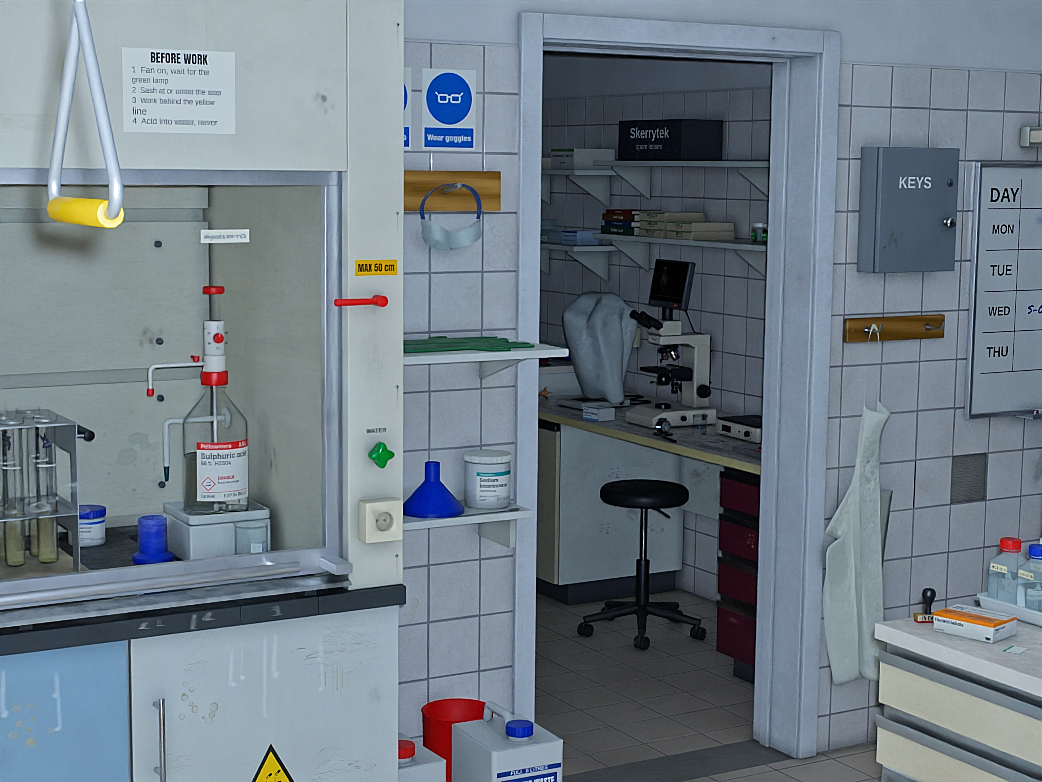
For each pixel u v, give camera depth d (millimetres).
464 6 4332
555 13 4464
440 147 4333
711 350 6524
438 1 4295
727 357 6838
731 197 6758
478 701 4478
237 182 3253
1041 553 3232
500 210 4420
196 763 3322
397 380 3424
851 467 5137
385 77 3335
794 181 5013
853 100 4978
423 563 4450
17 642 3091
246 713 3362
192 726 3309
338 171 3353
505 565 4575
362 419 3396
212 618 3271
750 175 6427
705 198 6908
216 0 3153
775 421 5131
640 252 7242
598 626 6615
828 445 5082
